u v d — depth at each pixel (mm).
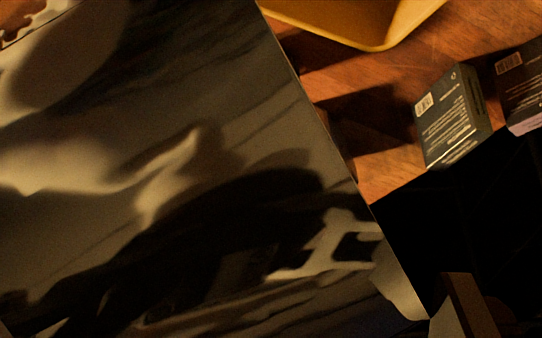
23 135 136
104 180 135
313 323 152
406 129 863
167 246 137
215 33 133
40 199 135
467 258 3552
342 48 724
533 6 710
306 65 739
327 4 654
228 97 133
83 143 134
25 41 140
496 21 721
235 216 137
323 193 137
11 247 136
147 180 134
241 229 137
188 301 141
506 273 3791
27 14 142
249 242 138
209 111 133
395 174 950
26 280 137
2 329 144
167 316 142
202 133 133
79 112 135
